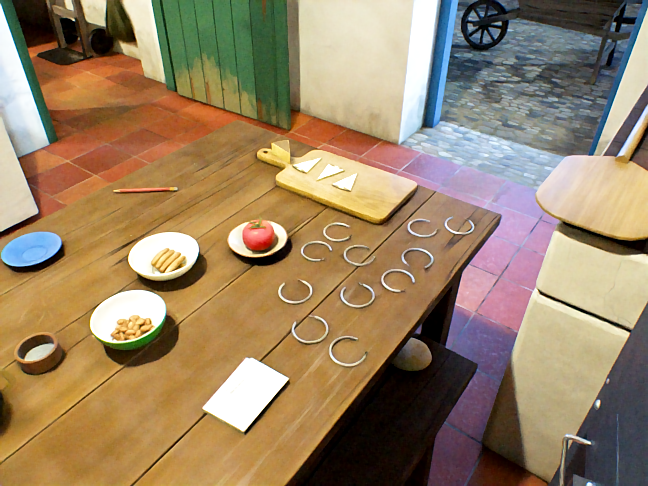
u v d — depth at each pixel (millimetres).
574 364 1220
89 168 2817
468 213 1205
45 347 880
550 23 3825
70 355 874
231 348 889
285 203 1229
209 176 1319
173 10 3180
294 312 956
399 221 1178
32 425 773
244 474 718
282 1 2714
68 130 3159
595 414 811
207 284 1012
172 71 3535
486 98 3590
